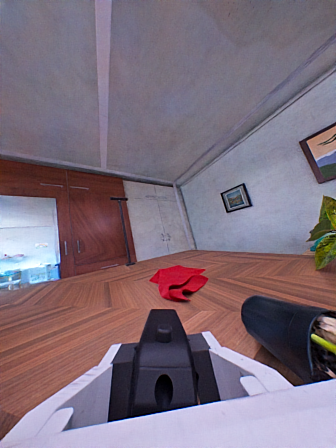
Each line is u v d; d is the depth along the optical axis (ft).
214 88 2.368
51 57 1.735
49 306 1.027
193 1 1.454
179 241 5.863
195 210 6.031
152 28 1.604
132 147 3.581
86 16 1.461
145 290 1.101
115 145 3.428
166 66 1.977
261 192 3.513
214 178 4.845
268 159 3.282
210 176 5.001
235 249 4.425
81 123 2.704
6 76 1.861
